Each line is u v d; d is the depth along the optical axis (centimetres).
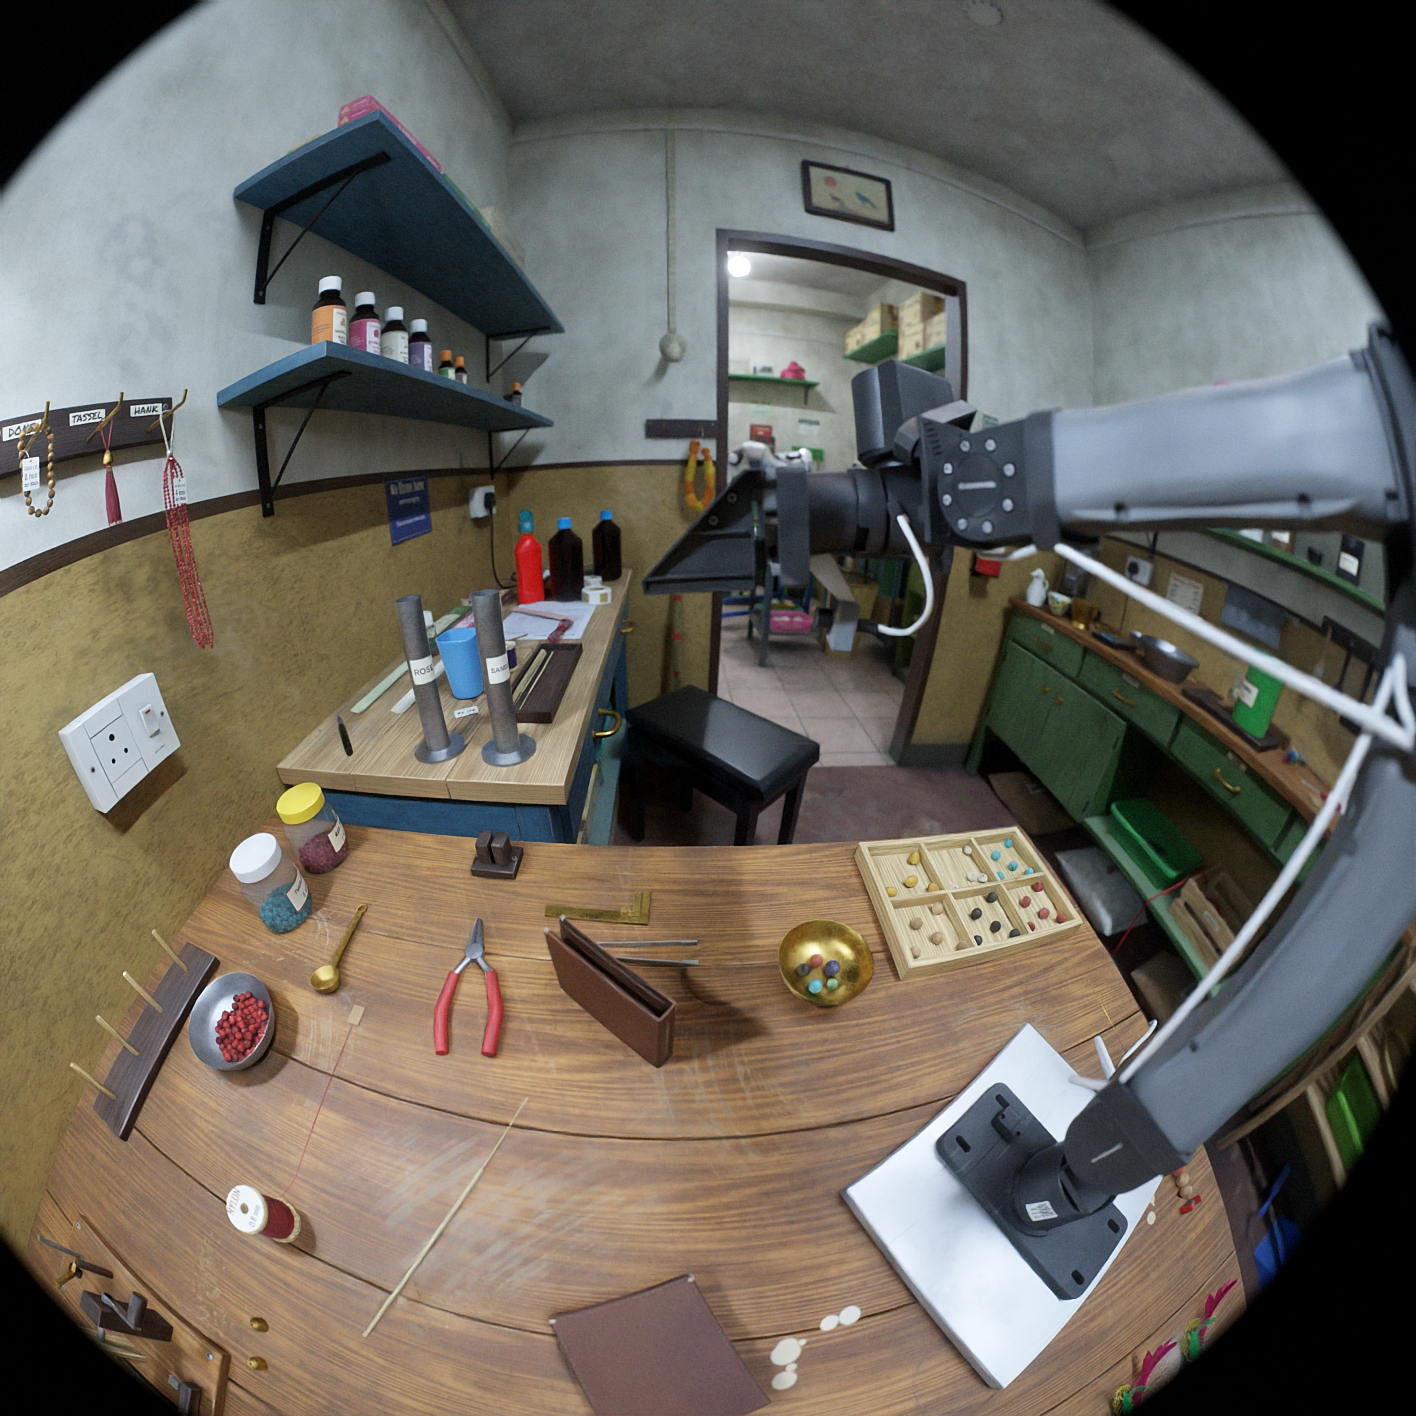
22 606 13.0
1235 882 58.7
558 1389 6.9
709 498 144.1
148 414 22.0
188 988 25.0
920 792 181.2
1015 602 150.7
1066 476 13.1
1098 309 87.0
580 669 79.6
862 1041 29.0
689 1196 19.8
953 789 181.5
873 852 46.0
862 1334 9.1
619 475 147.0
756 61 46.1
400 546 85.4
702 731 128.3
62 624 18.2
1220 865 66.0
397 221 40.1
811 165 83.1
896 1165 18.7
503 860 44.8
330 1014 28.9
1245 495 5.6
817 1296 12.4
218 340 28.3
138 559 27.0
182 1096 16.6
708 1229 17.6
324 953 34.2
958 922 36.3
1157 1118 6.8
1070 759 121.9
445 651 64.9
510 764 54.1
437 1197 18.0
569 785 54.5
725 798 117.4
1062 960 30.8
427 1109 23.8
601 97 67.1
